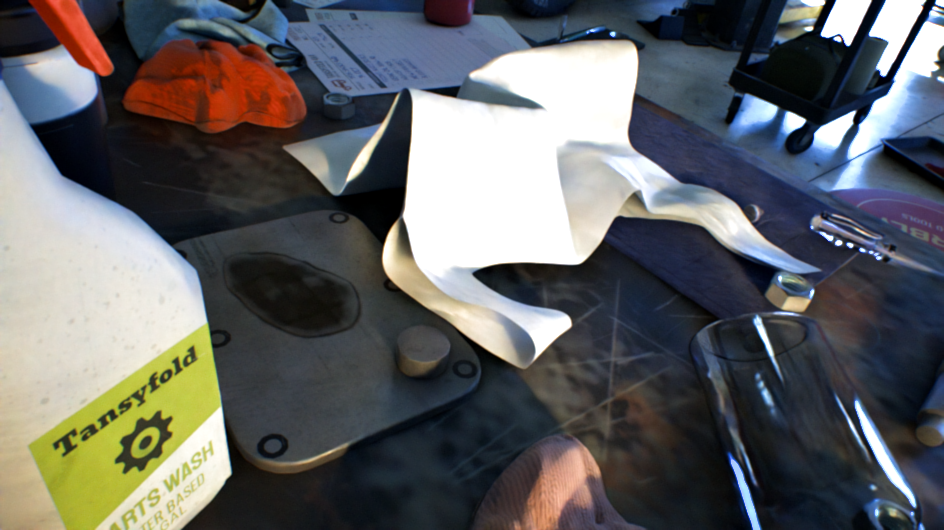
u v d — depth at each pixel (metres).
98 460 0.238
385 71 0.755
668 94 3.223
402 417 0.371
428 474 0.355
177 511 0.295
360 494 0.341
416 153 0.438
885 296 0.546
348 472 0.349
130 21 0.740
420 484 0.350
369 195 0.557
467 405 0.396
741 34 3.899
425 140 0.439
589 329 0.464
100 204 0.218
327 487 0.341
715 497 0.369
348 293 0.445
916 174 2.896
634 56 0.615
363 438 0.358
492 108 0.480
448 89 0.746
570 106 0.630
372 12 0.909
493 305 0.428
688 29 3.948
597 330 0.464
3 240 0.187
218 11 0.769
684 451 0.391
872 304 0.534
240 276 0.442
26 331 0.197
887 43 2.921
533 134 0.497
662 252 0.543
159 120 0.605
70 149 0.362
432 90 0.738
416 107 0.435
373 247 0.488
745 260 0.551
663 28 3.833
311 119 0.647
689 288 0.510
